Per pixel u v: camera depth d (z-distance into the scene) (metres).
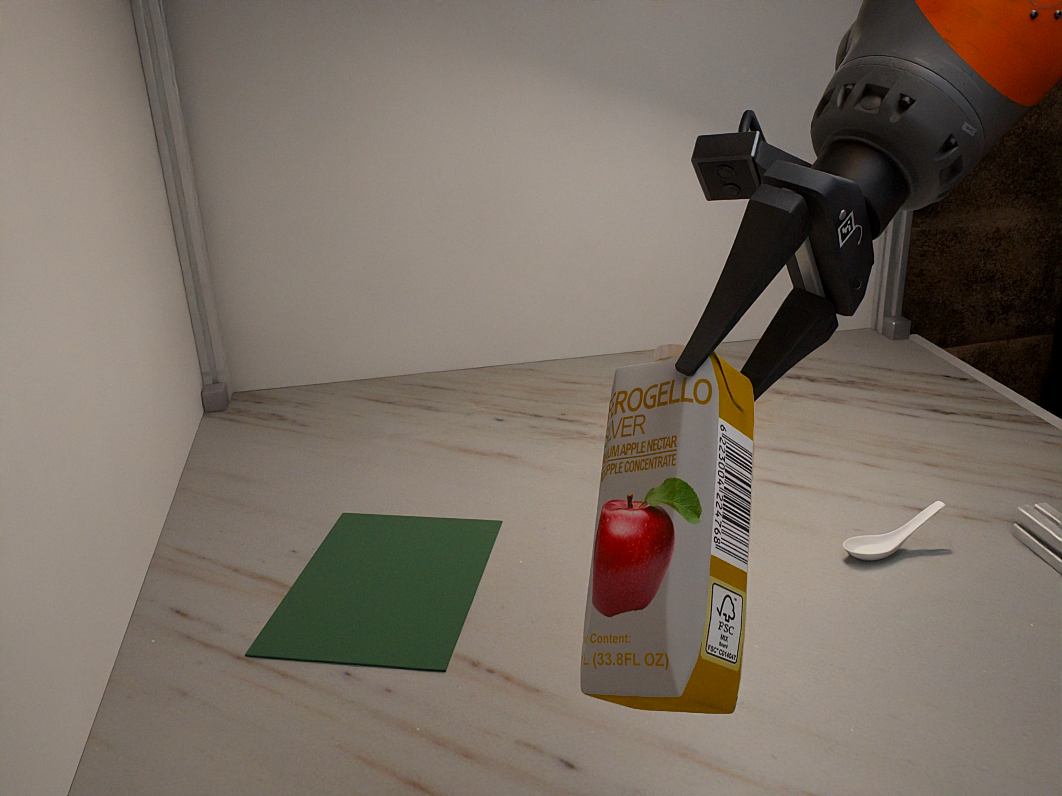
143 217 1.343
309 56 1.509
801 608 1.046
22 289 0.861
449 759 0.861
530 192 1.654
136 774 0.859
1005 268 1.964
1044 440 1.396
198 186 1.554
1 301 0.811
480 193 1.639
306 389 1.697
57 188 0.987
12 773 0.734
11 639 0.758
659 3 1.572
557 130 1.622
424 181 1.615
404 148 1.588
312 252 1.627
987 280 1.963
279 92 1.521
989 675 0.934
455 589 1.101
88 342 1.035
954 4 0.547
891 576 1.095
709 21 1.597
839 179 0.522
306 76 1.519
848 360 1.720
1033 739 0.854
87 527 0.967
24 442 0.828
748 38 1.619
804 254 0.564
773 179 0.532
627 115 1.633
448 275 1.685
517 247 1.687
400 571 1.140
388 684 0.958
